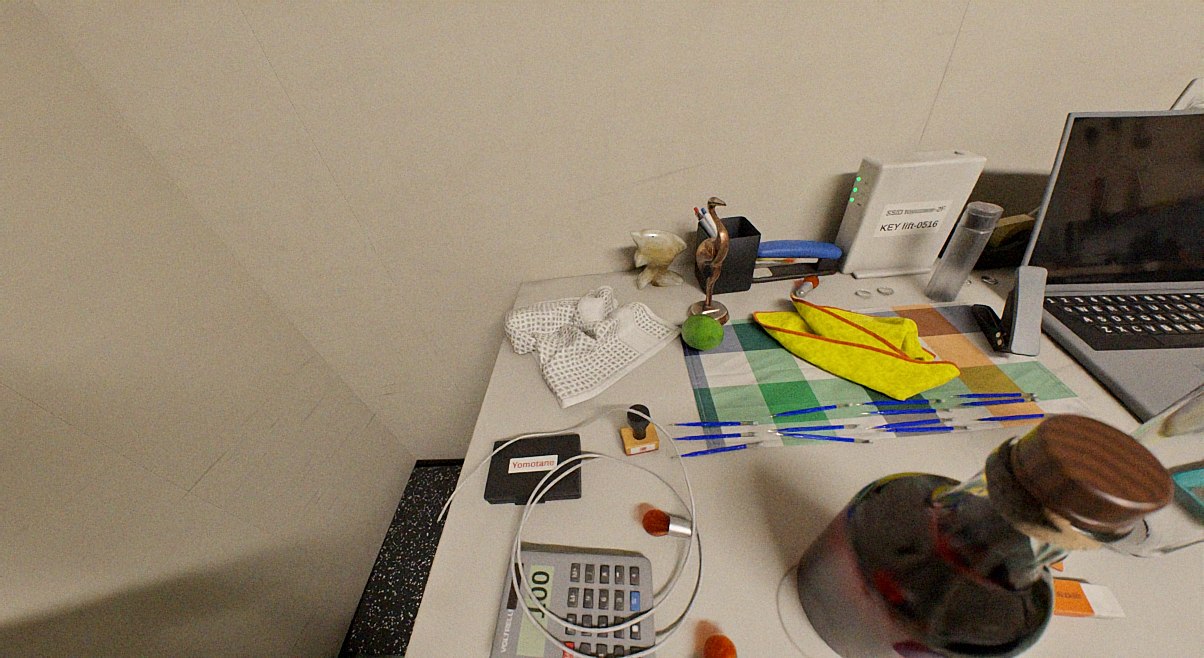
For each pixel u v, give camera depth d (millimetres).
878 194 440
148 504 480
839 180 509
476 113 473
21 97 364
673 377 428
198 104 463
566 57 425
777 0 373
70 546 388
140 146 495
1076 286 399
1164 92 378
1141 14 331
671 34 404
